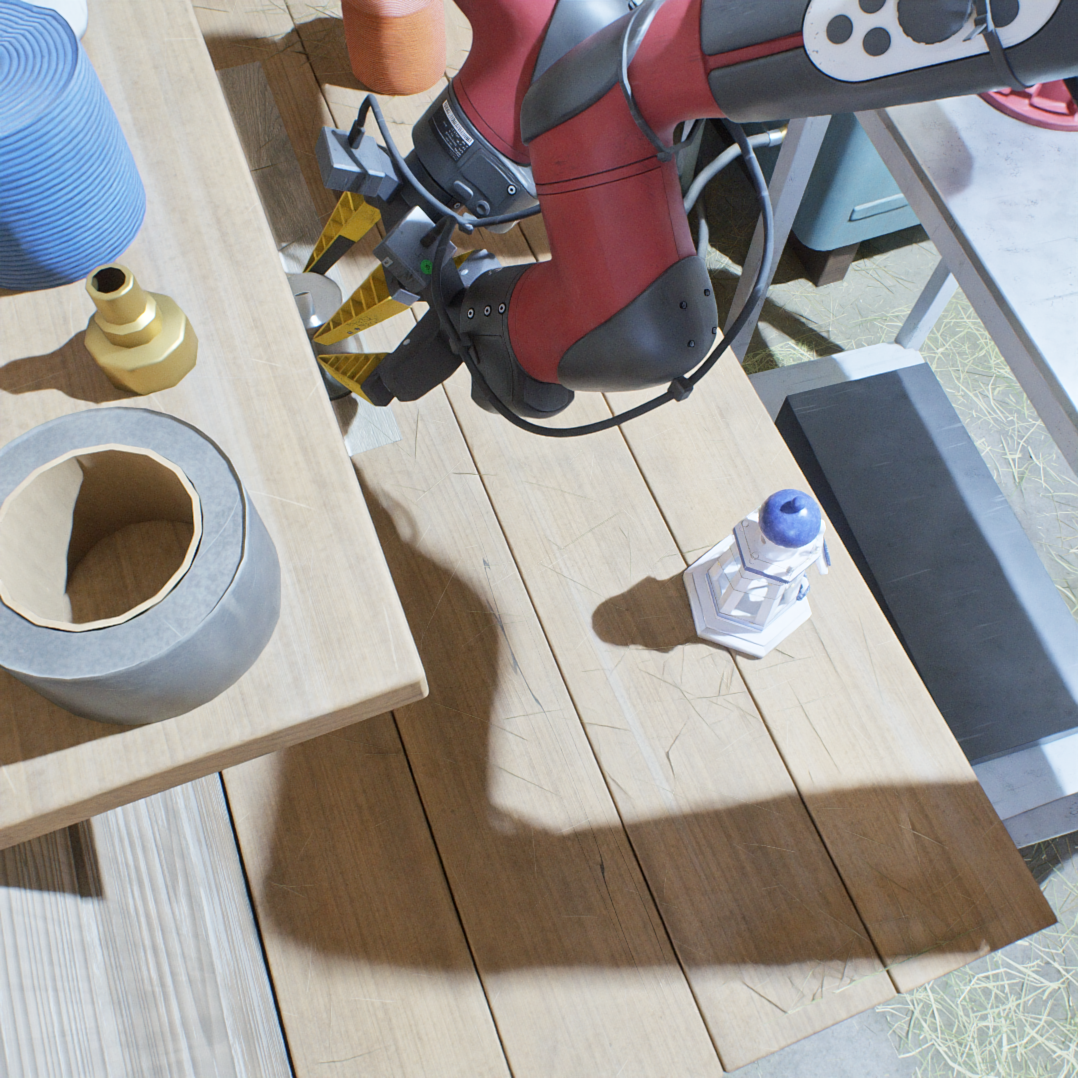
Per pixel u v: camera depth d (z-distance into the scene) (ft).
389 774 2.561
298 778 2.550
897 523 5.176
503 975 2.356
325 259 2.809
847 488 5.262
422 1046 2.286
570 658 2.714
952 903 2.455
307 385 1.203
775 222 4.610
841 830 2.527
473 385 2.268
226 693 1.030
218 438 1.167
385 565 1.104
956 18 1.375
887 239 7.159
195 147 1.374
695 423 3.063
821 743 2.626
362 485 2.935
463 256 2.624
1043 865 5.237
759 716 2.657
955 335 6.787
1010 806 4.867
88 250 1.236
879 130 3.601
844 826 2.531
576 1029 2.309
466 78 2.268
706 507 2.933
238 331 1.236
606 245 1.833
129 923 1.563
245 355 1.221
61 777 0.987
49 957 1.234
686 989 2.353
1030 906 2.457
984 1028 4.873
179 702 0.987
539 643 2.730
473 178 2.375
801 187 4.442
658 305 1.864
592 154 1.757
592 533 2.886
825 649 2.744
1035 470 6.323
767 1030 2.320
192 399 1.190
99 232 1.230
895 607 4.964
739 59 1.573
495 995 2.336
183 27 1.482
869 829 2.530
